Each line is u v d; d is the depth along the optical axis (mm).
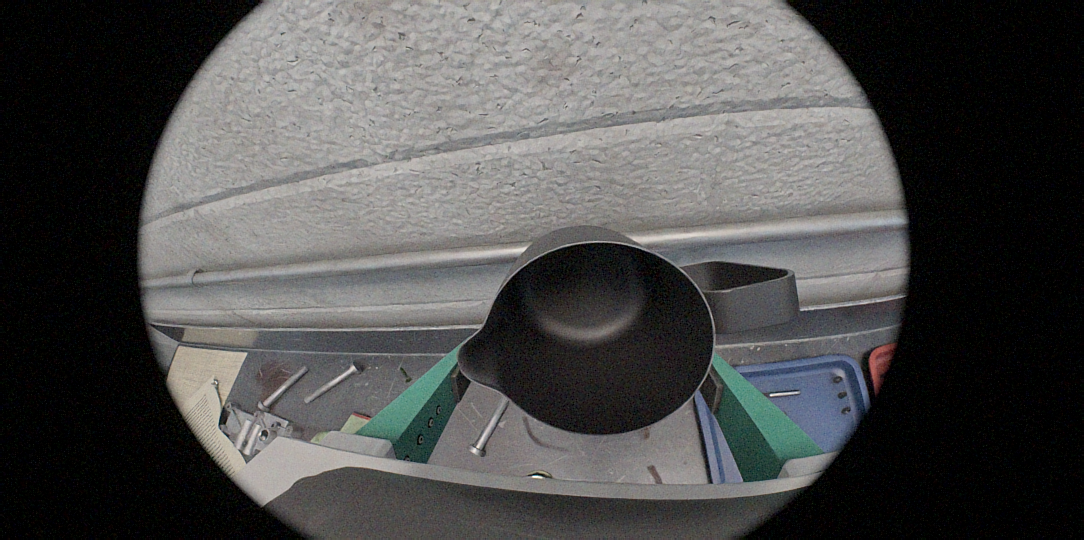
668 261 105
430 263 263
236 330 476
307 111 172
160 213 256
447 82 158
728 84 148
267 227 267
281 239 281
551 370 172
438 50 144
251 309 438
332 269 283
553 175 205
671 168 195
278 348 537
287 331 450
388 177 213
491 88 160
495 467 366
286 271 295
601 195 217
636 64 145
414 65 150
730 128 170
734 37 129
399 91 162
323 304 399
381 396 455
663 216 231
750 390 95
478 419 408
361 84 159
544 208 231
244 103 166
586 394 150
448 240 269
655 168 196
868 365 316
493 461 371
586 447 360
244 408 485
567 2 124
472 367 124
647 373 150
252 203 241
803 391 336
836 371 337
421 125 179
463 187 218
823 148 171
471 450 369
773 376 355
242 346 558
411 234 265
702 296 105
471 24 134
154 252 319
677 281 137
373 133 185
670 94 156
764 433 75
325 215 250
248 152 197
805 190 199
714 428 338
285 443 57
